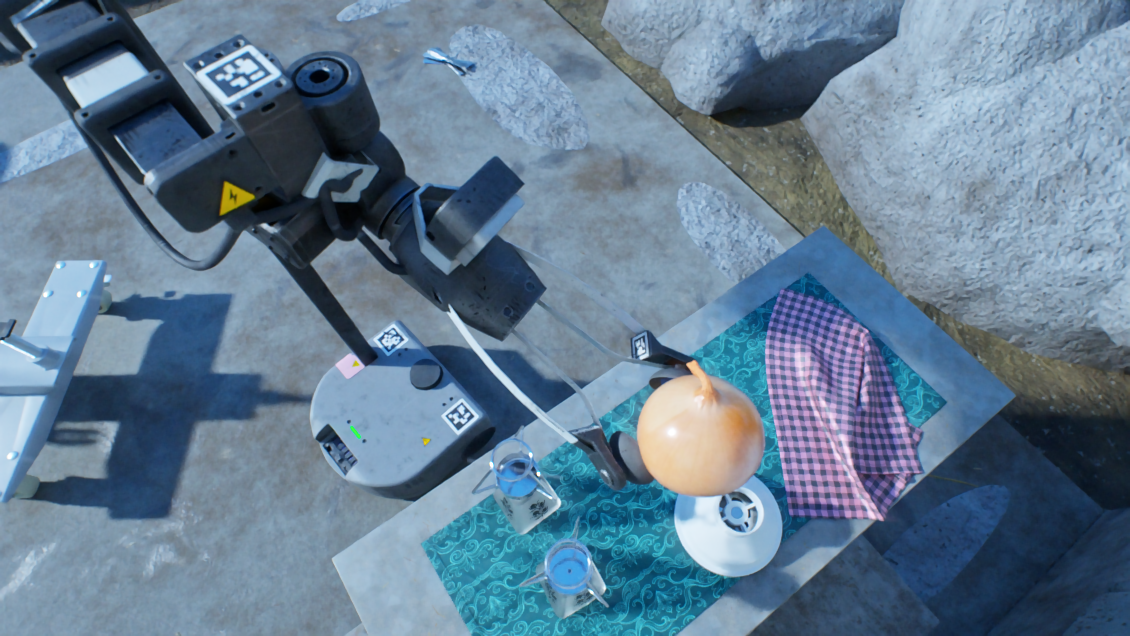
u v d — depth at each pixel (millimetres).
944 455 673
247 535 1347
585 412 702
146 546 1339
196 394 1508
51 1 325
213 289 1654
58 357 1332
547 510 630
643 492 657
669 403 359
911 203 1571
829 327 748
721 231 1719
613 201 1779
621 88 2004
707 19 1843
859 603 1141
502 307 384
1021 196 1401
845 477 660
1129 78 1314
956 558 1301
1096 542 1252
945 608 1259
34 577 1312
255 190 306
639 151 1871
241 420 1474
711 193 1786
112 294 1650
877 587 1153
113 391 1515
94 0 340
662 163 1846
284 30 2167
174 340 1581
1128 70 1316
